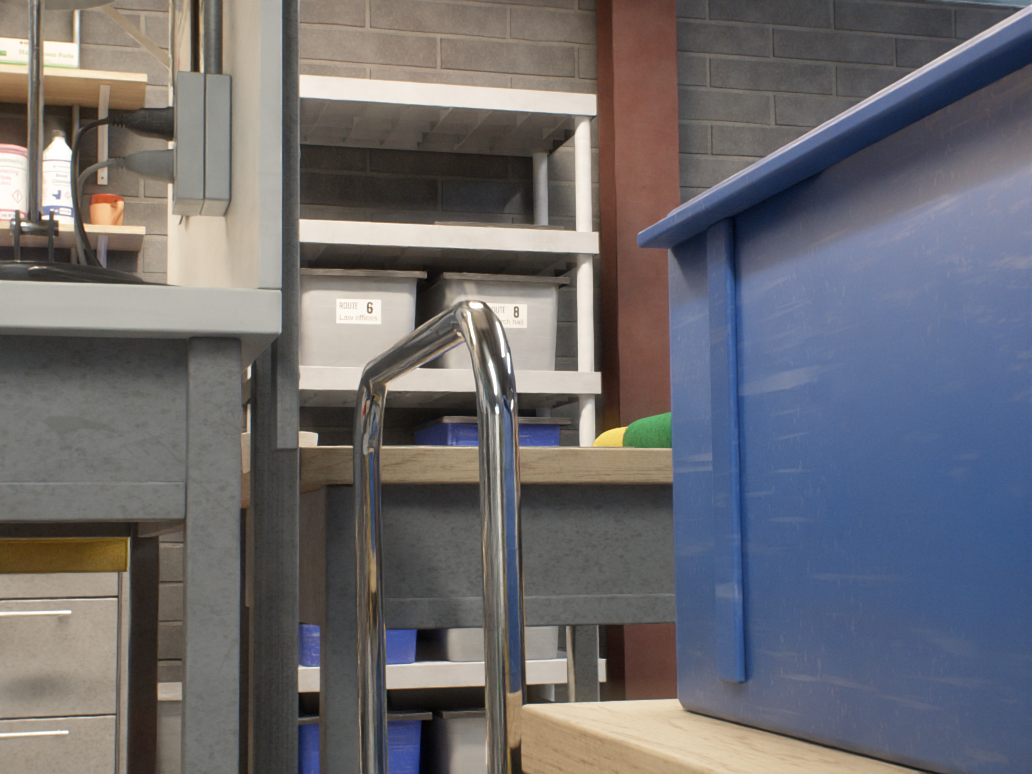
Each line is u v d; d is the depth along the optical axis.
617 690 4.544
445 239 4.067
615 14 4.595
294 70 1.305
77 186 1.459
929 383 0.574
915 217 0.586
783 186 0.684
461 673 3.969
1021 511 0.518
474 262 4.320
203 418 1.238
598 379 4.136
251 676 1.449
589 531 1.640
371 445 1.377
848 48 4.947
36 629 3.542
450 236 4.071
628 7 4.607
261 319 1.237
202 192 1.449
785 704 0.685
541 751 0.810
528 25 4.685
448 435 4.067
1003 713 0.527
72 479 1.228
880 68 4.972
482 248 4.090
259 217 1.244
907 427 0.589
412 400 4.408
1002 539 0.528
